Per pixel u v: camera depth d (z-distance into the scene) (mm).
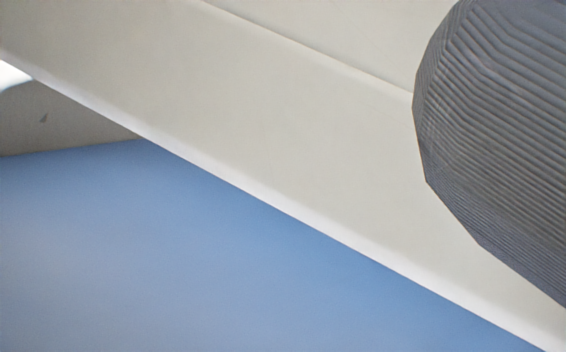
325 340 334
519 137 74
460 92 78
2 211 352
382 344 343
